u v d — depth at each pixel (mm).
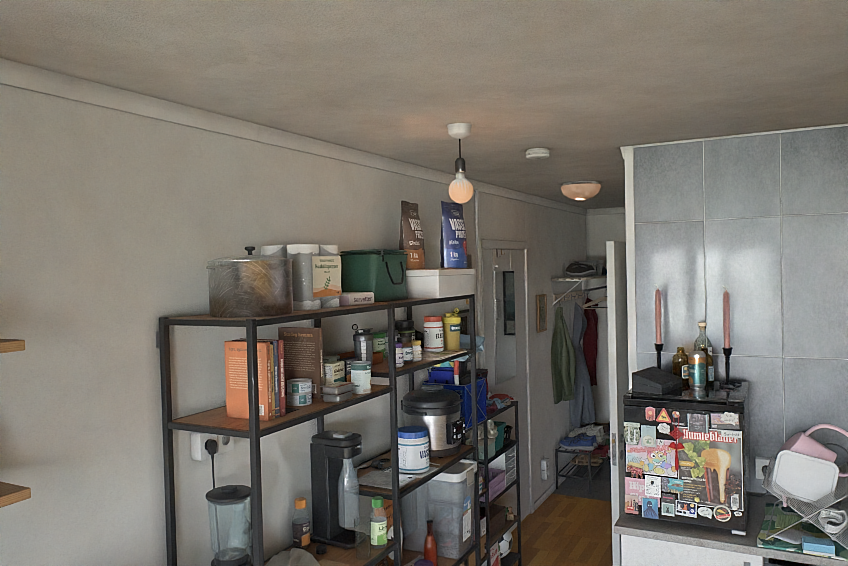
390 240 3376
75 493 1847
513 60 1792
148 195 2075
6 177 1692
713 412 2524
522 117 2489
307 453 2759
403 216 3059
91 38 1543
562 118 2524
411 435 2881
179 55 1680
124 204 1998
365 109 2300
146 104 2057
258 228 2515
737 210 2957
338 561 2469
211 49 1641
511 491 4861
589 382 6176
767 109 2461
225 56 1697
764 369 2927
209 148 2302
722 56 1804
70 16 1409
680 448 2570
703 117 2570
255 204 2502
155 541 2082
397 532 2626
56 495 1799
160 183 2116
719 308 3003
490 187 4533
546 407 5615
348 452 2565
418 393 3213
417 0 1372
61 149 1824
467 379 3648
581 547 4578
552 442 5751
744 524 2486
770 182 2894
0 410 1672
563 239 6129
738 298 2966
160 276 2112
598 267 6227
